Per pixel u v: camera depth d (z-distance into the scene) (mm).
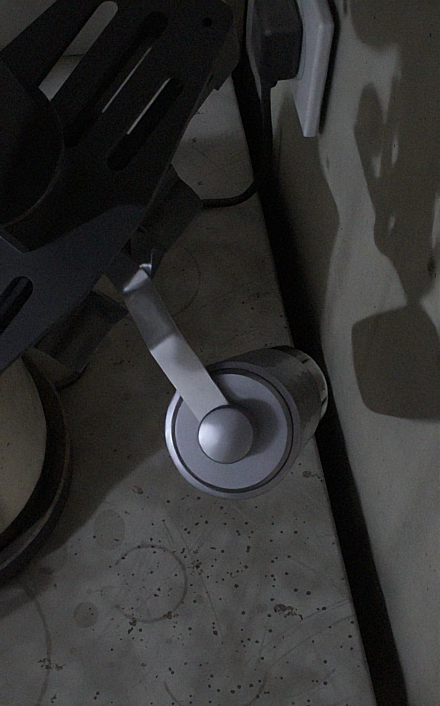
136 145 276
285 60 542
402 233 440
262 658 524
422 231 412
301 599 542
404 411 471
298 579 548
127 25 266
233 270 660
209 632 531
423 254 414
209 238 674
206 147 719
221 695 513
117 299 645
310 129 559
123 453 586
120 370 617
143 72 263
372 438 540
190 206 301
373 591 583
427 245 407
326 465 679
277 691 515
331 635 532
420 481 459
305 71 539
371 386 529
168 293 649
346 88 505
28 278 261
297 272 699
